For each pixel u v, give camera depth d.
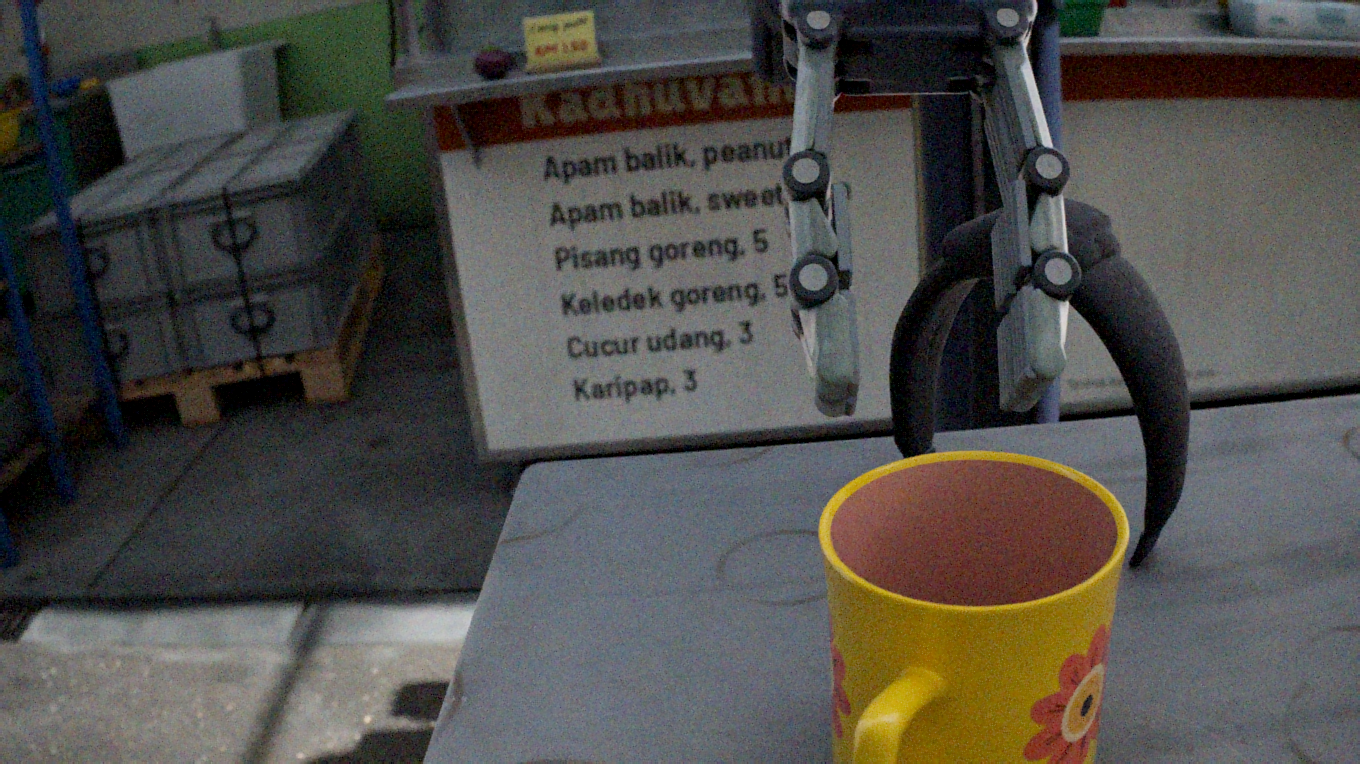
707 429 2.070
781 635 0.435
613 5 1.906
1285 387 2.011
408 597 1.873
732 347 2.008
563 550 0.513
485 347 2.018
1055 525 0.331
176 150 3.427
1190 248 1.911
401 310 3.399
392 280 3.728
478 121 1.861
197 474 2.420
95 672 1.699
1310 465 0.502
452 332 3.156
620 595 0.473
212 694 1.635
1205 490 0.495
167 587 1.956
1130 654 0.393
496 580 0.495
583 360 2.023
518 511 0.553
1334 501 0.467
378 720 1.561
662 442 2.082
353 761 1.475
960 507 0.346
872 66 0.368
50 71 3.863
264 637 1.783
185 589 1.945
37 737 1.526
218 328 2.629
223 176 2.720
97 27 4.095
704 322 1.991
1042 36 1.103
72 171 3.716
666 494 0.554
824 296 0.328
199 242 2.544
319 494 2.272
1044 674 0.275
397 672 1.671
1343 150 1.823
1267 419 0.553
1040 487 0.332
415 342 3.104
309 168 2.617
